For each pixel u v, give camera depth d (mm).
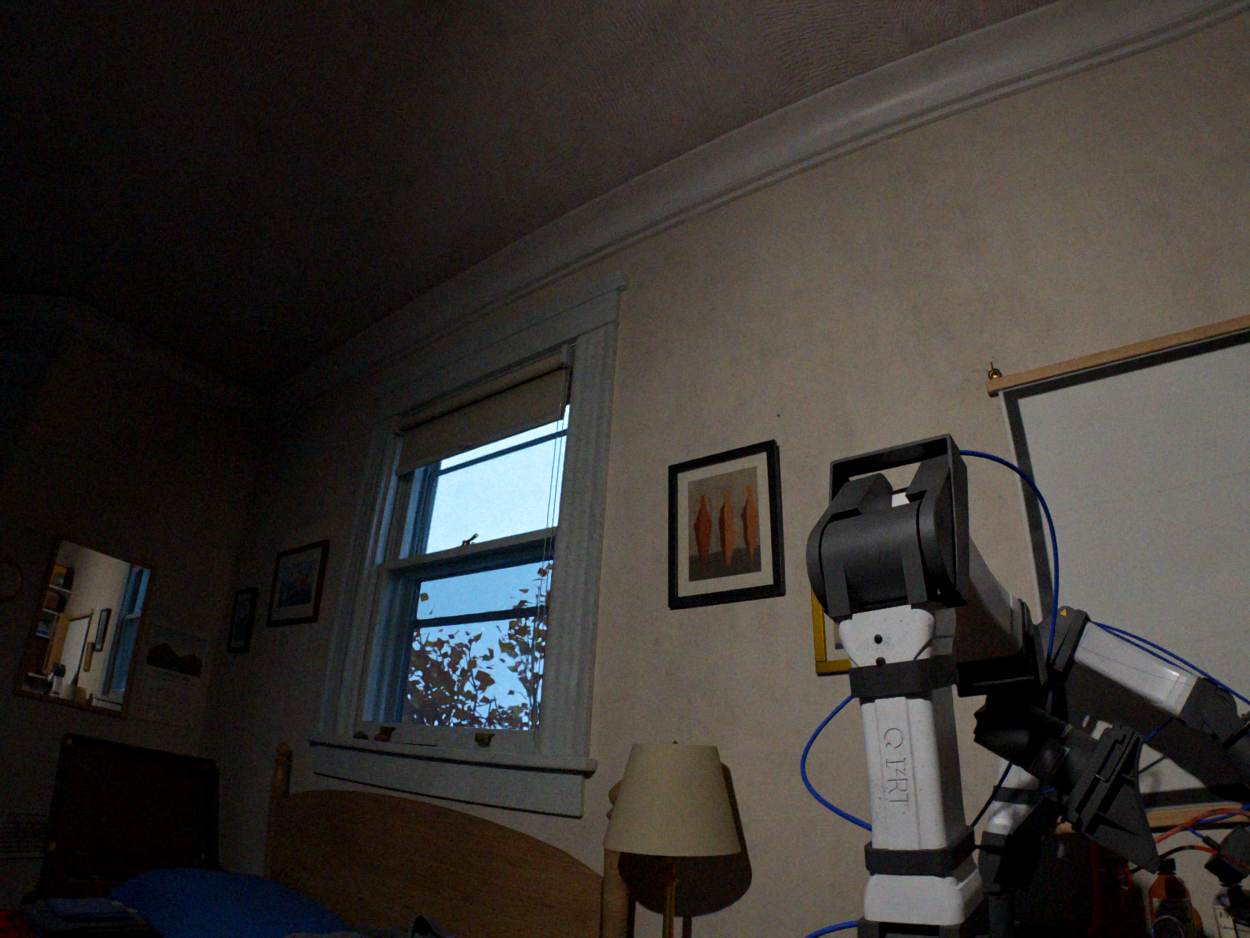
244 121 1648
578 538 1639
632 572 1525
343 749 1890
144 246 2096
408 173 1867
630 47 1488
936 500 400
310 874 1705
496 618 1795
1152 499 936
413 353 2521
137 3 1276
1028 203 1261
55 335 2370
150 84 1489
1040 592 1000
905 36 1389
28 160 1678
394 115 1672
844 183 1578
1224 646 798
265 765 2162
